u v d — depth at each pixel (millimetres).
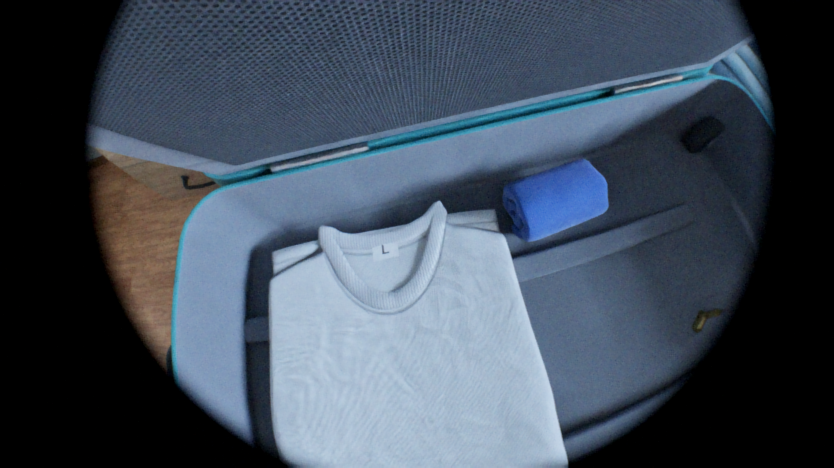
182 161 183
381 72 135
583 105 252
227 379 205
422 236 280
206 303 214
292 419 197
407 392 211
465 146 262
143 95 99
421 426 198
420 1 94
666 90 261
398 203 321
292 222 309
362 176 264
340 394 210
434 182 306
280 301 248
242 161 212
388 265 269
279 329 235
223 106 126
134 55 78
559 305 257
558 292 263
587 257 265
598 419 204
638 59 199
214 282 231
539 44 144
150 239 900
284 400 205
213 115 132
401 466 182
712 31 171
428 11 100
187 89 105
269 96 130
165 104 110
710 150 314
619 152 337
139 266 848
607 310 251
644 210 297
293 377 215
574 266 274
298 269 265
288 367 219
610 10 124
